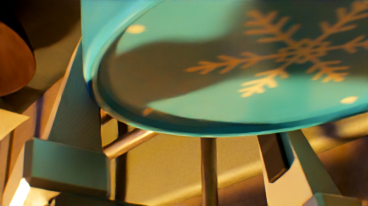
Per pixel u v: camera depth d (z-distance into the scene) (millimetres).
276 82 122
